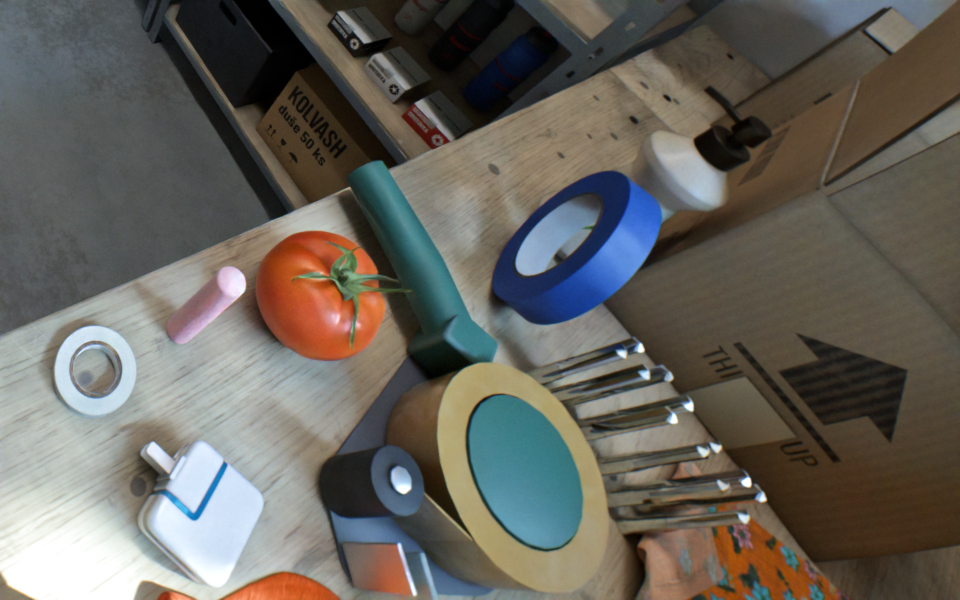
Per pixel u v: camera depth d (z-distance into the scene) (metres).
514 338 0.388
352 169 1.225
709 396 0.373
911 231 0.267
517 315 0.402
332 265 0.309
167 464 0.265
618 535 0.314
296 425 0.312
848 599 0.314
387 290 0.303
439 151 0.495
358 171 0.403
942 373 0.261
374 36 1.170
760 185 0.385
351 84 1.118
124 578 0.247
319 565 0.270
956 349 0.255
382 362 0.351
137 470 0.278
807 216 0.310
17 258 1.233
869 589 0.323
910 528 0.278
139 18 1.857
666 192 0.371
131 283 0.342
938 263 0.258
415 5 1.246
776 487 0.344
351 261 0.310
